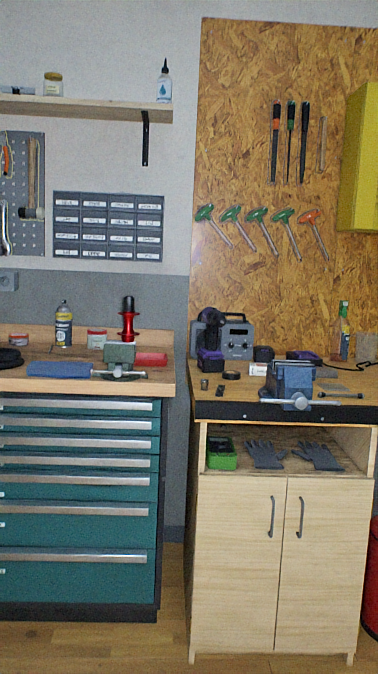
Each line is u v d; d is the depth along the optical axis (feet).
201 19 6.318
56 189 6.585
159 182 6.618
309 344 7.032
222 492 4.884
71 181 6.575
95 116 6.309
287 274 6.865
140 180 6.605
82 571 5.519
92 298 6.827
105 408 5.121
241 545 4.981
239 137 6.558
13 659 5.206
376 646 5.604
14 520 5.396
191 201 6.671
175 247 6.759
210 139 6.549
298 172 6.656
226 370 5.722
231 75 6.434
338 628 5.168
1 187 6.505
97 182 6.589
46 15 6.251
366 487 4.931
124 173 6.584
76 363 5.570
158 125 6.505
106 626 5.716
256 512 4.930
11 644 5.399
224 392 5.058
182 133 6.531
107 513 5.303
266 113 6.523
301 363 4.468
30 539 5.437
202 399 4.785
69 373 5.150
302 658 5.390
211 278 6.836
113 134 6.502
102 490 5.378
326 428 6.249
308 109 6.449
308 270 6.867
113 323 6.891
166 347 6.891
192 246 6.759
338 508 4.956
